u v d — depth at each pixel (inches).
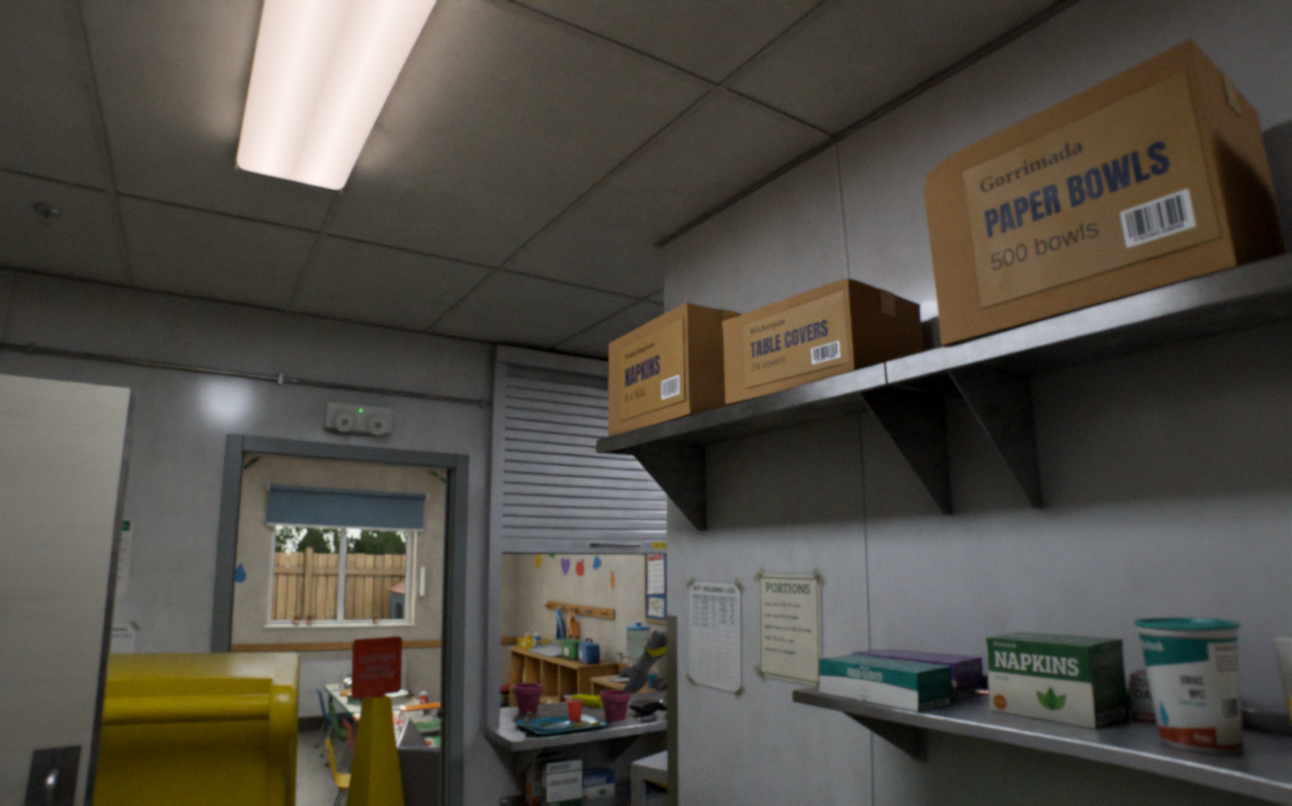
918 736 52.85
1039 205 37.58
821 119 64.36
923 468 52.23
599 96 61.35
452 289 107.35
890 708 44.16
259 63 50.99
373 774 113.35
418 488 284.63
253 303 111.78
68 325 98.08
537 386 137.35
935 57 55.10
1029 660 39.95
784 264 72.43
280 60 50.61
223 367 109.09
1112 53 45.75
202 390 106.84
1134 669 40.93
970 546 51.68
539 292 109.01
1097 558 43.70
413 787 129.34
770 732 66.54
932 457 53.07
